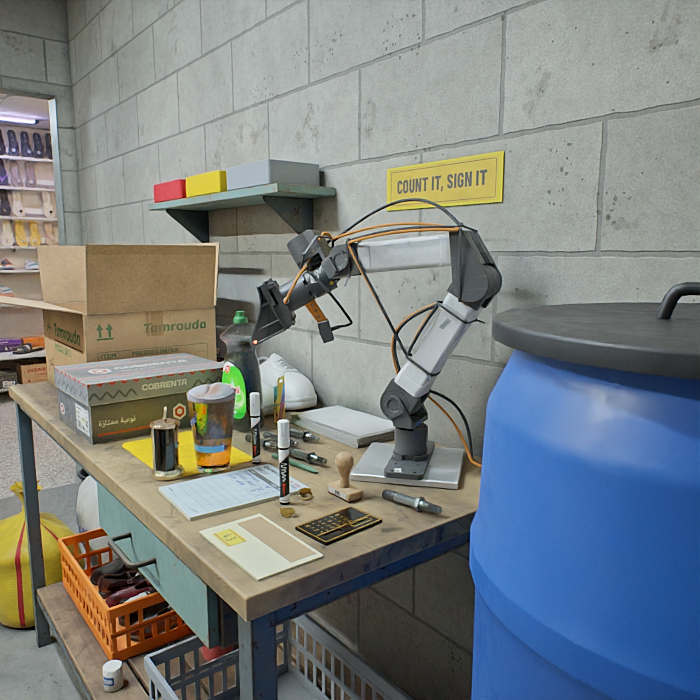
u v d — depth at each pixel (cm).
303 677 151.6
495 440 61.2
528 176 109.0
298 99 161.3
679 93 88.0
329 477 112.2
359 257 112.7
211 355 177.6
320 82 153.3
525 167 109.3
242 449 128.1
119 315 160.0
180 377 141.1
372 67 137.9
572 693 51.7
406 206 133.2
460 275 102.8
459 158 120.5
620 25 93.7
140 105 246.8
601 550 48.6
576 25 99.2
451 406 129.1
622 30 93.5
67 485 339.5
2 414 488.0
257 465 118.5
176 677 137.8
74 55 308.2
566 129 102.3
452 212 123.6
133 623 171.0
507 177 112.5
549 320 62.5
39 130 553.8
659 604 45.9
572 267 104.0
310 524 91.9
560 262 105.7
